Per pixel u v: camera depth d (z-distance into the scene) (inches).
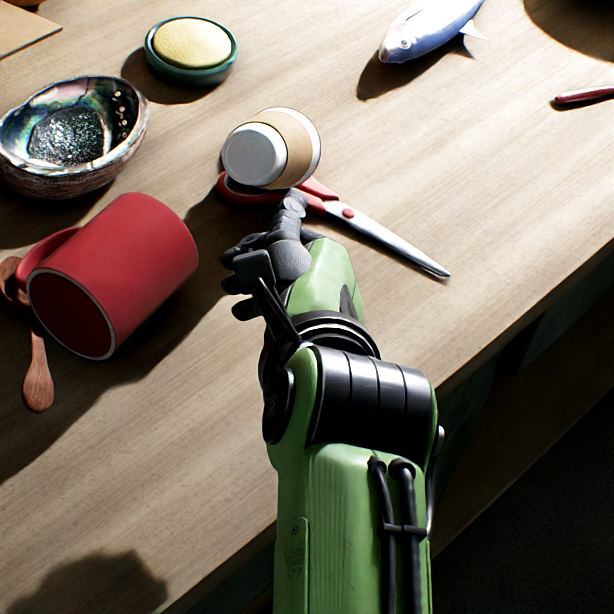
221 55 44.12
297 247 29.97
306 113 44.22
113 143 41.48
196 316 37.75
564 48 49.01
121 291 34.36
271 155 36.88
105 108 42.14
